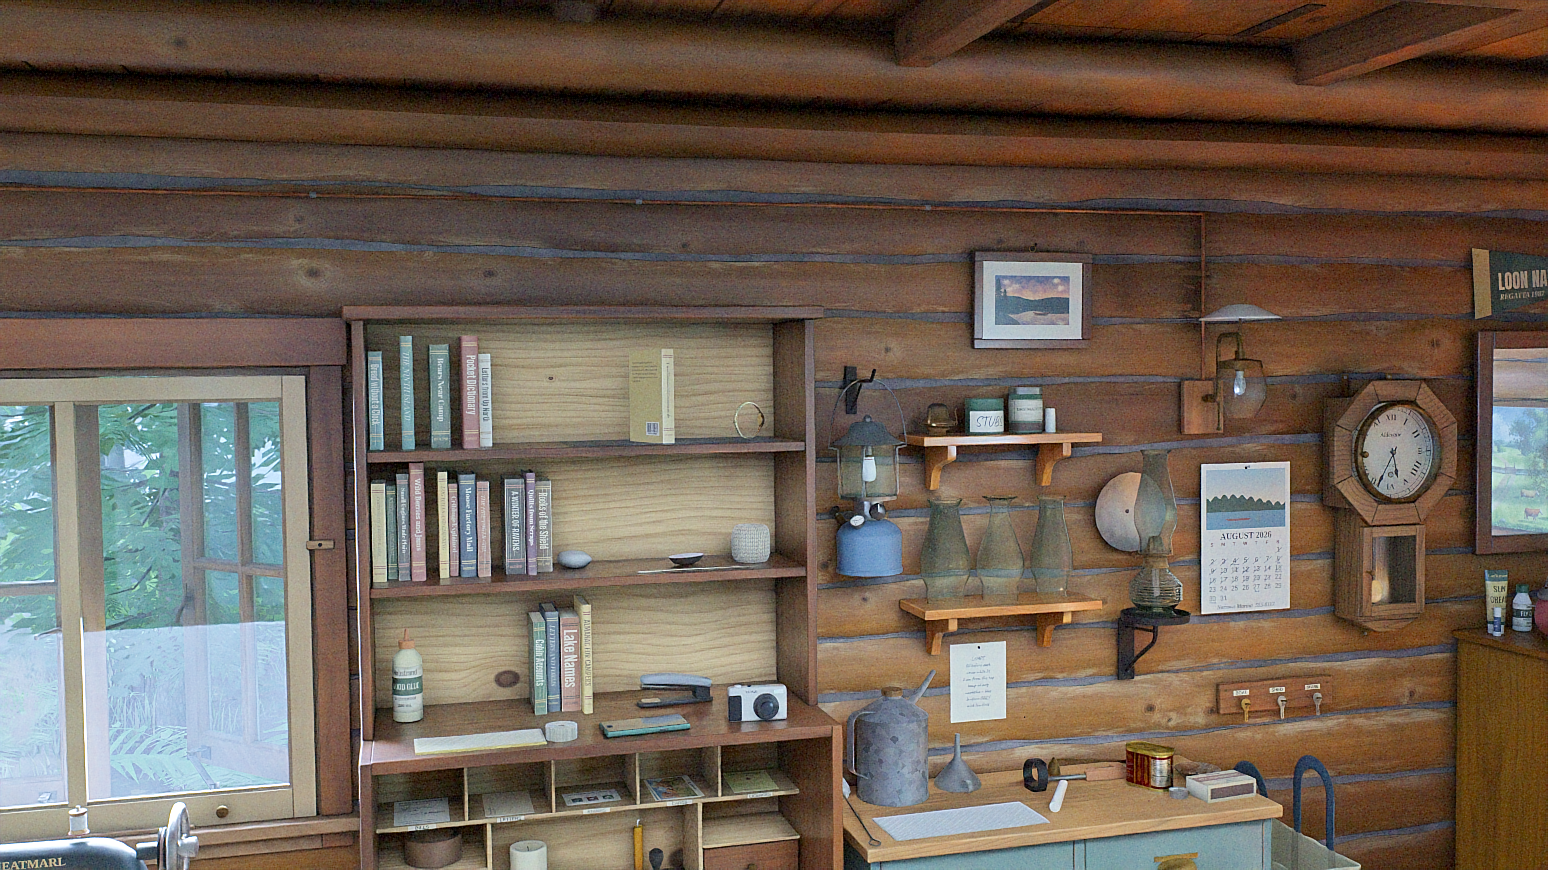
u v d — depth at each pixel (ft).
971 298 9.622
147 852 7.577
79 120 7.793
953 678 9.672
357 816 8.528
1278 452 10.329
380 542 8.093
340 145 8.475
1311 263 10.360
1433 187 10.592
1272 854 10.205
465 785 8.232
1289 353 10.313
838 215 9.344
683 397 9.025
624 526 8.955
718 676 9.161
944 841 8.338
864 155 9.056
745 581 9.184
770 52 6.729
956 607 9.210
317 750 8.599
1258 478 10.228
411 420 8.098
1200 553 10.201
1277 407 10.293
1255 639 10.321
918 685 9.653
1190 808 8.904
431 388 8.197
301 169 8.432
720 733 7.899
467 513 8.232
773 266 9.253
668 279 9.046
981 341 9.586
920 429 9.544
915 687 9.654
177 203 8.243
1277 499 10.277
